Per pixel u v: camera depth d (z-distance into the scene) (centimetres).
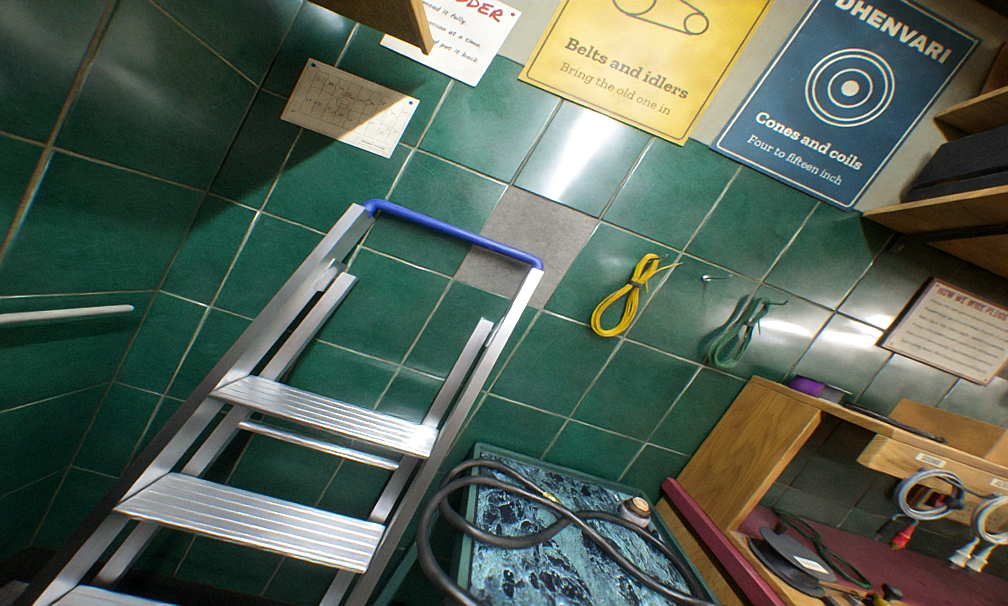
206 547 66.8
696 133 59.8
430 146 57.4
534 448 67.8
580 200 60.4
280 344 61.3
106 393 61.4
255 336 47.3
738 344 66.8
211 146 52.6
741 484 57.3
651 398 67.6
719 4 56.3
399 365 63.5
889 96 60.5
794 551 49.3
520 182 59.3
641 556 50.1
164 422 62.3
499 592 36.4
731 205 62.3
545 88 56.8
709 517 59.2
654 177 60.6
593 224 61.5
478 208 59.6
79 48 34.4
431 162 57.8
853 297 66.7
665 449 69.7
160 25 39.1
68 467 62.4
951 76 60.6
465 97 56.5
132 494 43.2
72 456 61.7
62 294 45.6
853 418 48.2
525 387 65.5
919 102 61.0
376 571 45.2
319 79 54.5
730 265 64.1
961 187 53.4
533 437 67.4
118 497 41.7
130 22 36.7
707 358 67.0
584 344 64.9
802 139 60.8
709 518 59.2
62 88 34.9
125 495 42.0
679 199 61.5
